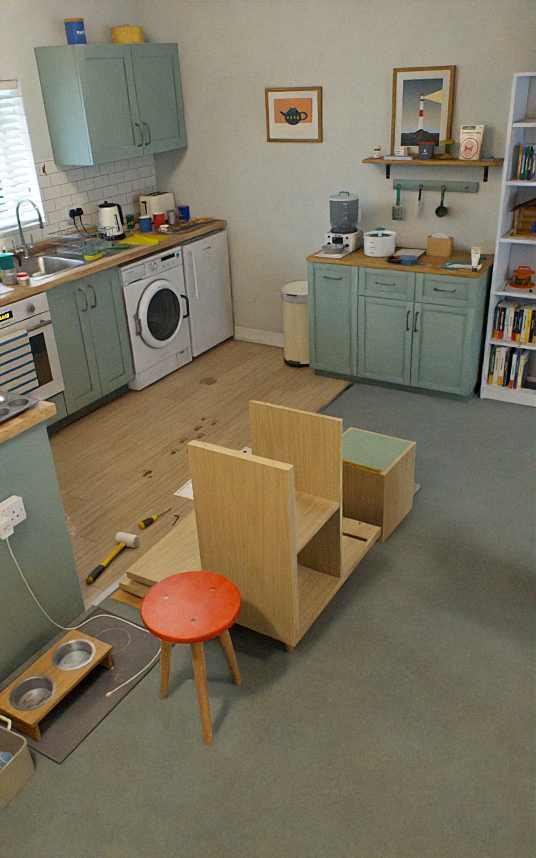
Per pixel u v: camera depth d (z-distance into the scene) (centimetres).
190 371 503.4
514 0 369.3
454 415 422.2
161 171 529.6
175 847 198.5
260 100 465.1
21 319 378.1
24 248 435.2
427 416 422.8
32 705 237.9
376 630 268.2
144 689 248.8
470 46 388.7
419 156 415.5
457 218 431.1
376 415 427.3
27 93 425.3
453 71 396.0
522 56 377.9
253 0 439.9
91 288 419.7
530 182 374.9
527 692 239.4
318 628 270.7
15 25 409.3
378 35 410.8
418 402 440.2
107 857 197.1
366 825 201.3
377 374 453.7
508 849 193.4
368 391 458.3
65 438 421.2
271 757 222.1
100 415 446.8
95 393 441.0
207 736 226.1
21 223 446.0
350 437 329.7
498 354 428.1
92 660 248.4
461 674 247.5
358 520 317.2
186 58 480.1
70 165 463.7
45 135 442.3
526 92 378.9
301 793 210.9
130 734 232.5
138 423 434.0
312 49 433.7
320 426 248.7
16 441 237.4
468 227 430.0
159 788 214.7
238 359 519.1
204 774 218.1
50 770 222.3
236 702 241.6
